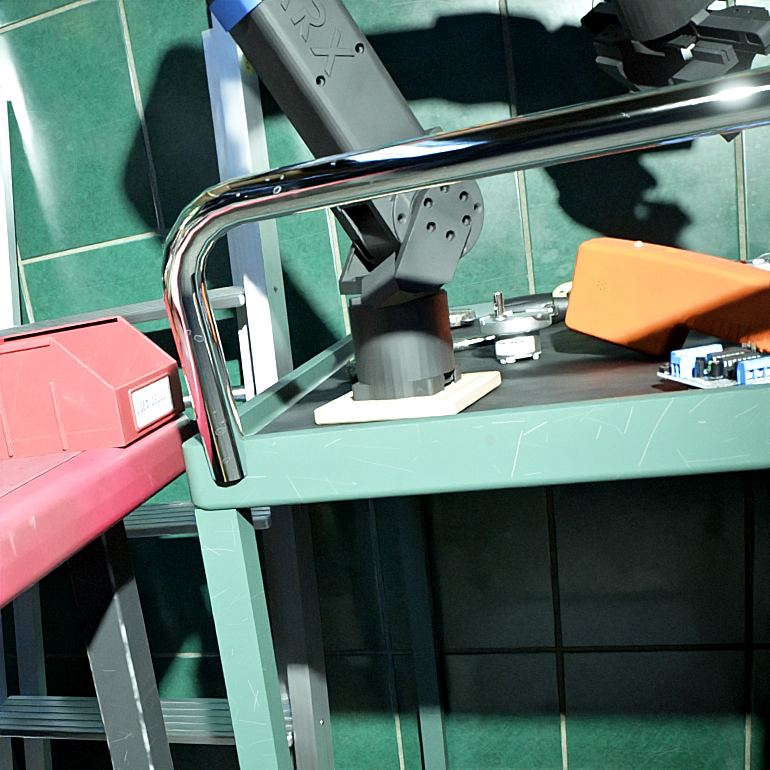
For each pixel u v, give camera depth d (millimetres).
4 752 1206
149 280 1172
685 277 579
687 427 443
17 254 1234
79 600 706
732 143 882
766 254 818
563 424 466
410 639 1191
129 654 706
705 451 443
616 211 943
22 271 1240
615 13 658
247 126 944
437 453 497
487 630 1147
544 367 660
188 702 1096
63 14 1102
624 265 610
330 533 1188
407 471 507
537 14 912
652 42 620
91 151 1146
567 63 916
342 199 441
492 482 491
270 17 522
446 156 413
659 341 606
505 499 1087
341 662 1241
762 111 360
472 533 1115
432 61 965
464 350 805
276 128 1051
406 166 421
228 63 943
